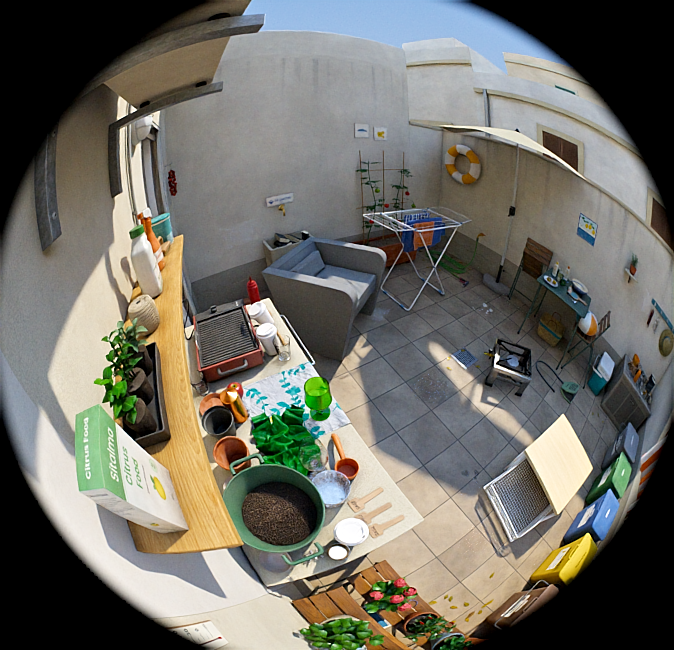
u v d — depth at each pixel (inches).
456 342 96.07
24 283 3.89
